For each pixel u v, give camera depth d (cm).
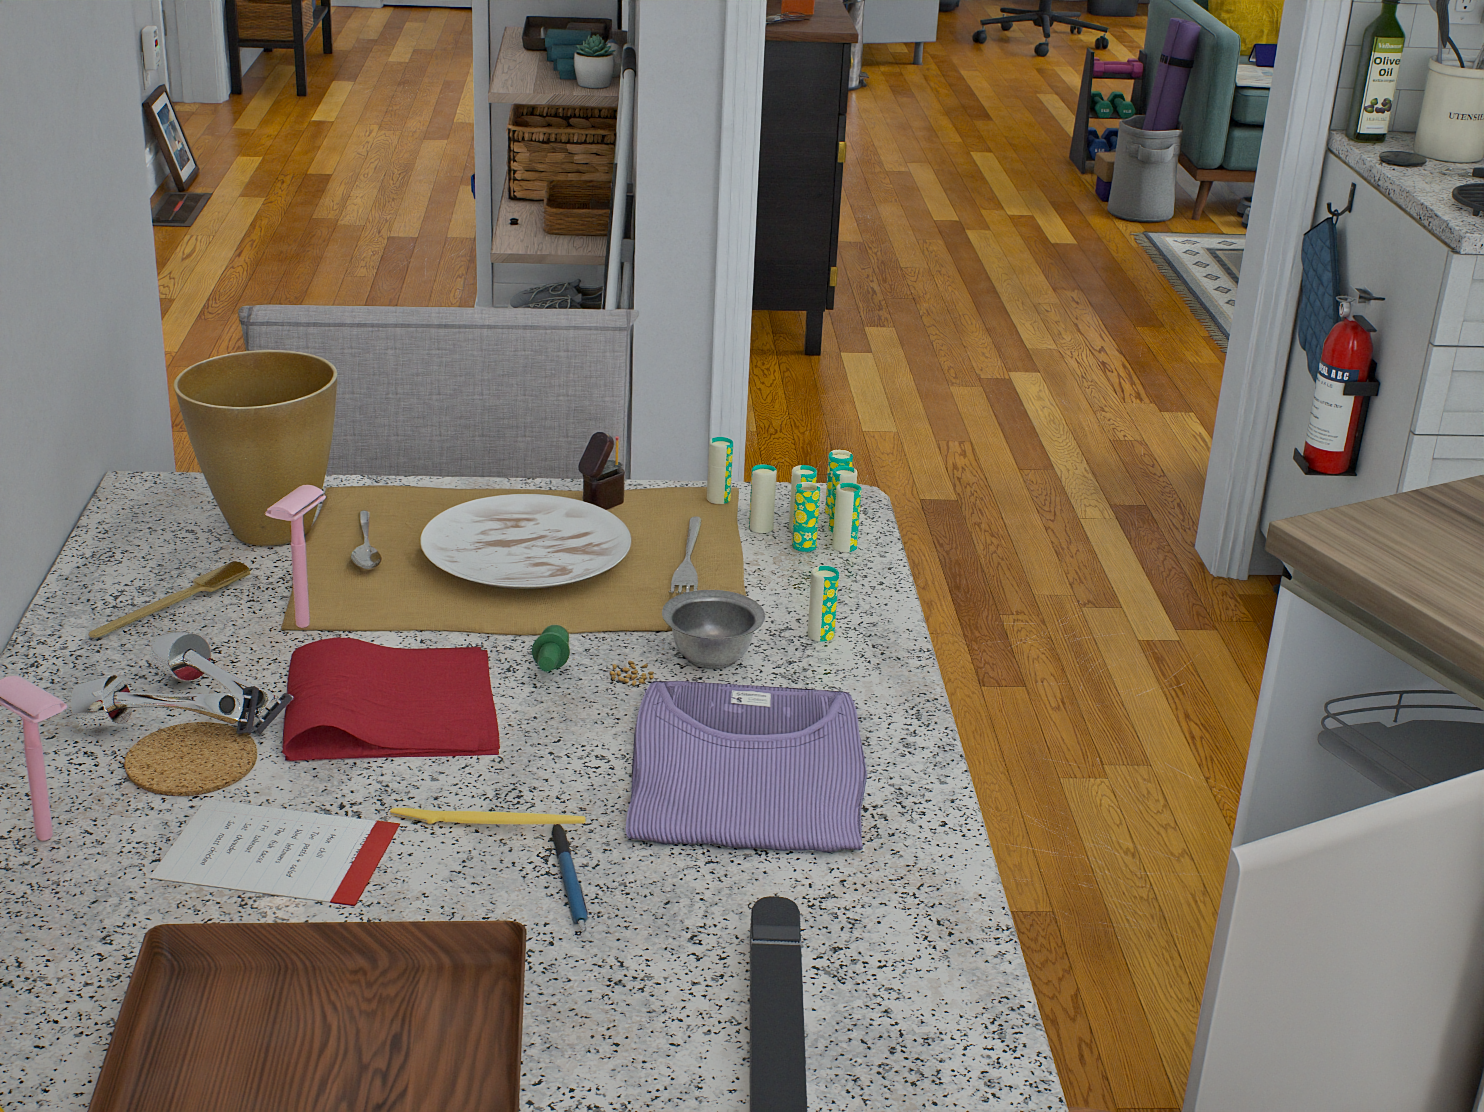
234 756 152.2
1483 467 320.5
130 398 210.6
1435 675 201.2
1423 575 203.9
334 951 130.5
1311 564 209.6
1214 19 611.5
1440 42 337.6
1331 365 330.4
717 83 345.7
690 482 203.7
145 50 586.8
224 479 180.7
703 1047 125.2
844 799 149.7
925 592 382.9
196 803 147.3
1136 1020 270.0
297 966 130.0
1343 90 351.6
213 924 129.2
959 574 390.6
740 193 353.3
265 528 184.2
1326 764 234.7
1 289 165.6
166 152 596.5
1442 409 314.5
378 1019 125.7
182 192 601.0
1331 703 230.2
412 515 193.2
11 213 168.1
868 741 159.4
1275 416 378.0
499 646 170.8
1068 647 365.3
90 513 190.9
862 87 769.8
